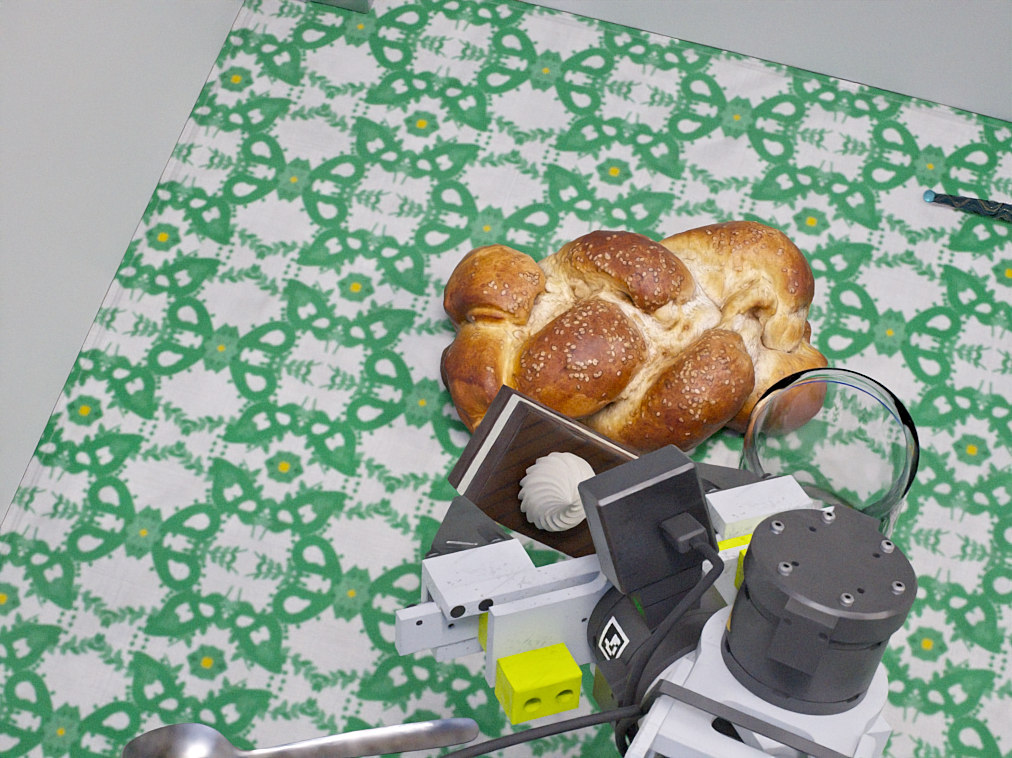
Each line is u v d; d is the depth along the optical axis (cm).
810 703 71.4
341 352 116.4
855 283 118.1
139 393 115.3
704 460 112.9
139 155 117.6
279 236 120.1
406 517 111.5
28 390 110.4
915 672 106.9
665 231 120.0
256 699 106.7
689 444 109.6
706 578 73.0
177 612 109.0
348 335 116.9
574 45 126.5
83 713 106.4
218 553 110.6
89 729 105.9
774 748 71.3
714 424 108.8
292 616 108.9
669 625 73.9
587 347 108.2
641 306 110.4
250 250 119.7
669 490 76.2
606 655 81.3
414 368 115.9
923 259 118.9
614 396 109.4
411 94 124.9
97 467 113.2
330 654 107.8
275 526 111.4
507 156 122.6
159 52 116.2
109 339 117.0
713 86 124.9
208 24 123.1
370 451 113.4
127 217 118.5
